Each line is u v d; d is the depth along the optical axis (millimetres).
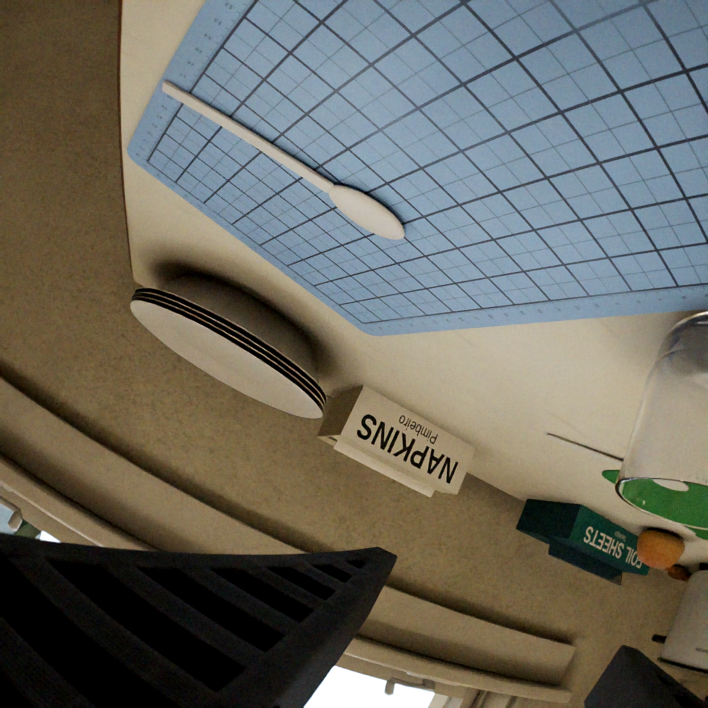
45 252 620
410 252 295
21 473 532
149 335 664
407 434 595
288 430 716
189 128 270
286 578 58
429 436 604
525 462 589
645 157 161
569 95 155
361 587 61
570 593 855
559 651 810
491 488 822
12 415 560
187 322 506
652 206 180
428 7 147
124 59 232
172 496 627
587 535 662
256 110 234
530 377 378
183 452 658
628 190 179
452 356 407
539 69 151
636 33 120
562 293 263
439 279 308
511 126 181
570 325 290
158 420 652
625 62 132
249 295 481
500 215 231
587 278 241
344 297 391
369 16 160
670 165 158
